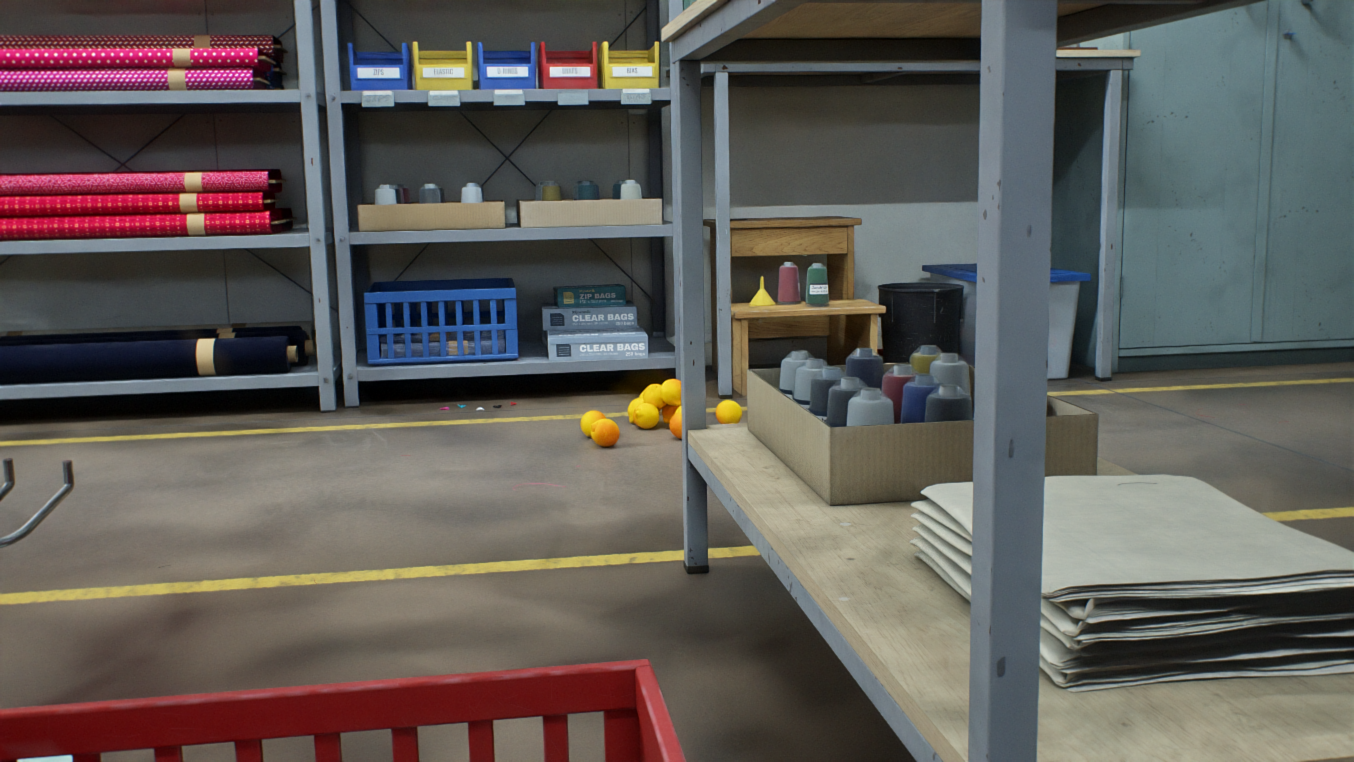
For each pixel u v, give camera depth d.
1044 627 0.934
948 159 3.944
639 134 3.783
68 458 2.756
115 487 2.482
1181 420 2.943
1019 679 0.740
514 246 3.775
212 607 1.767
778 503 1.420
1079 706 0.869
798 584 1.206
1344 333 3.732
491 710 0.791
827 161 3.885
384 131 3.667
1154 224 3.586
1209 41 3.528
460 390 3.551
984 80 0.707
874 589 1.121
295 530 2.151
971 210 3.981
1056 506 1.118
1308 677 0.911
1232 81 3.557
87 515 2.274
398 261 3.729
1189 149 3.568
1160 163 3.561
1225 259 3.636
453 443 2.838
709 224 3.639
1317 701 0.870
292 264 3.683
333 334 3.732
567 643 1.605
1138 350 3.637
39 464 2.701
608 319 3.597
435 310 3.768
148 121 3.563
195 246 3.140
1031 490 0.723
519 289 3.797
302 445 2.846
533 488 2.412
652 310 3.870
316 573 1.912
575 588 1.819
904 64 3.276
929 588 1.121
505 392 3.504
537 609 1.734
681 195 1.789
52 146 3.533
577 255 3.809
